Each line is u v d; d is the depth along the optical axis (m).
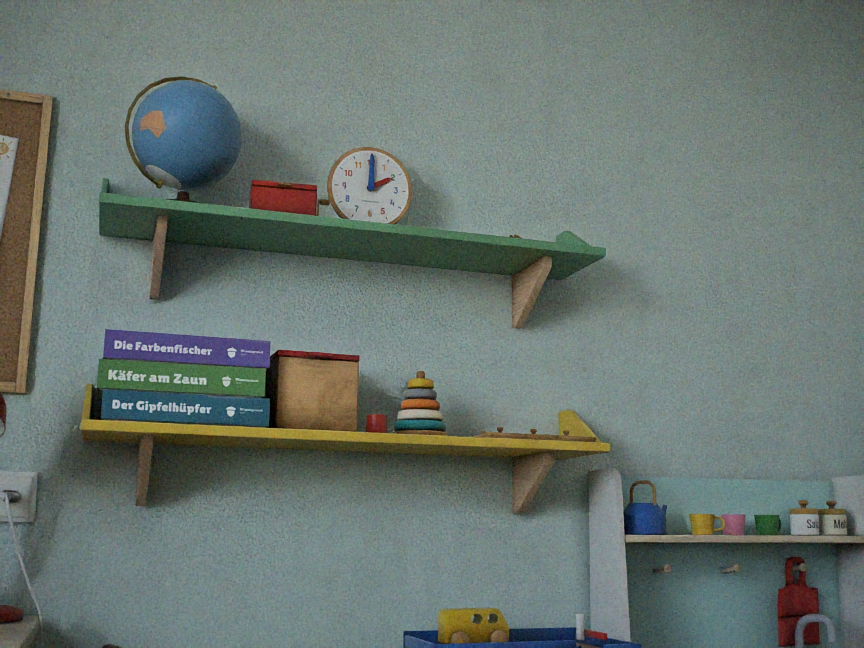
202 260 1.935
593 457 2.125
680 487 2.152
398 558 1.952
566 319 2.164
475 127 2.178
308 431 1.729
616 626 1.933
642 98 2.333
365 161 1.982
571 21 2.309
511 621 2.002
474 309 2.099
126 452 1.826
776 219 2.395
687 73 2.389
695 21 2.426
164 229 1.757
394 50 2.149
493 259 2.013
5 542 1.733
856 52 2.579
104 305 1.860
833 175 2.477
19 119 1.859
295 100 2.056
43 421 1.789
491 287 2.121
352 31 2.126
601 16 2.339
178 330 1.896
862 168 2.512
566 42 2.294
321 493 1.927
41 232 1.847
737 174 2.382
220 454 1.879
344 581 1.910
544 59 2.267
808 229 2.421
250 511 1.878
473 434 2.048
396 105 2.127
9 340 1.784
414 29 2.174
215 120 1.781
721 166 2.371
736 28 2.463
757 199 2.388
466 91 2.187
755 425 2.270
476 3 2.236
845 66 2.557
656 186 2.301
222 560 1.845
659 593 2.091
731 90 2.422
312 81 2.075
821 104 2.507
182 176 1.796
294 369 1.777
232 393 1.703
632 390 2.185
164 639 1.788
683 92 2.375
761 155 2.416
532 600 2.024
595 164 2.259
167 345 1.684
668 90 2.362
